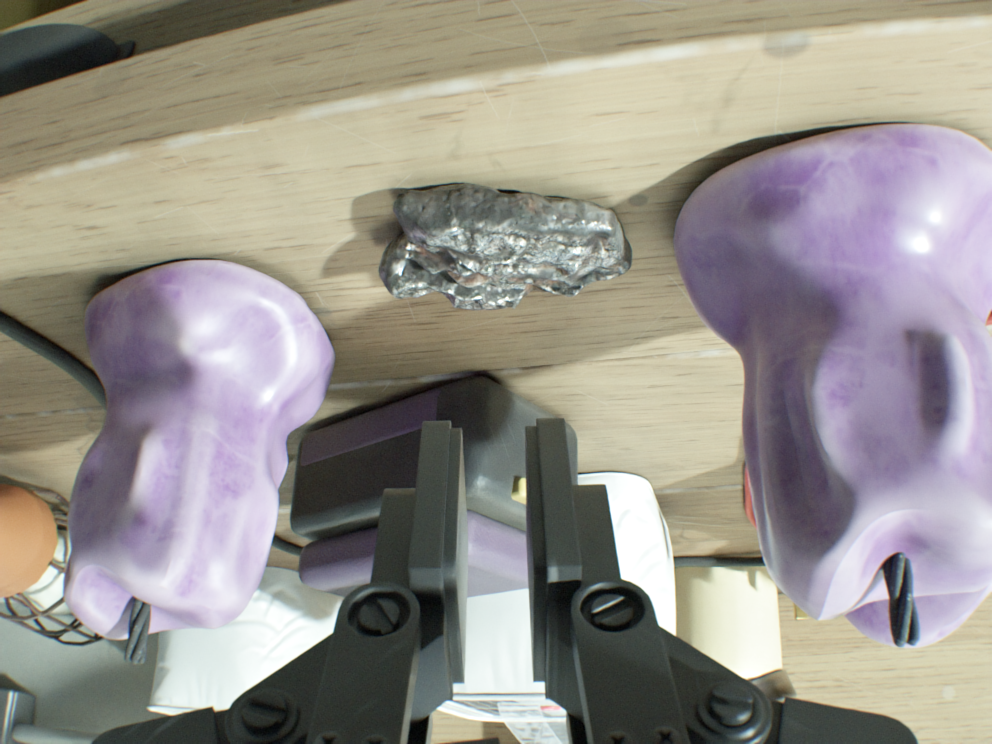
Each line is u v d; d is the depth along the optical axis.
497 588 0.366
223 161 0.240
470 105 0.219
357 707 0.111
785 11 0.197
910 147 0.207
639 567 0.432
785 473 0.205
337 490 0.375
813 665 0.648
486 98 0.217
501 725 0.692
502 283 0.260
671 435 0.404
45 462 0.474
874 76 0.201
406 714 0.111
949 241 0.209
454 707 0.467
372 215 0.262
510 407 0.354
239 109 0.231
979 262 0.218
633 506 0.444
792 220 0.214
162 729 0.116
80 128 0.250
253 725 0.112
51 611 0.491
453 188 0.244
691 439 0.407
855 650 0.644
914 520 0.180
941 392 0.185
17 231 0.271
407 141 0.232
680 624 0.589
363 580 0.363
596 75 0.208
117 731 0.115
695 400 0.370
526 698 0.408
